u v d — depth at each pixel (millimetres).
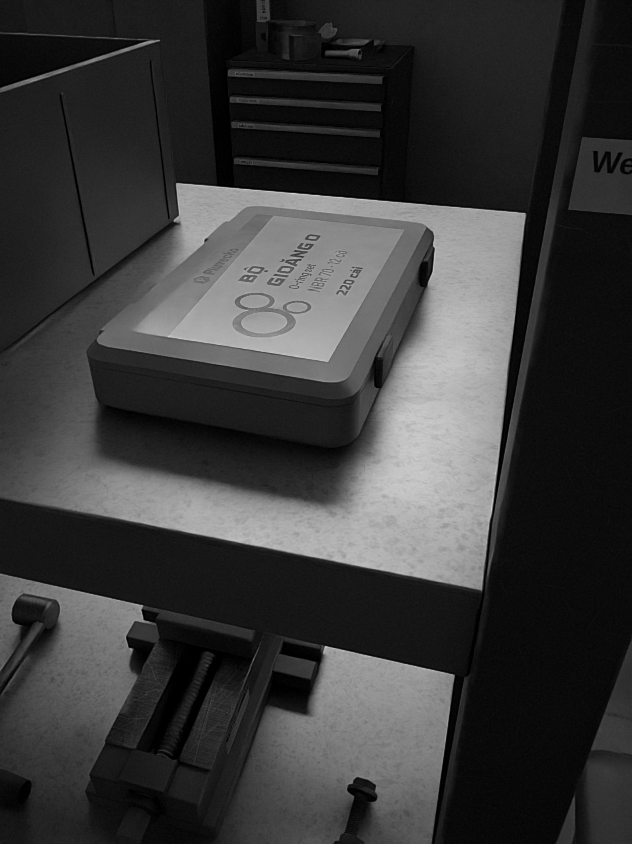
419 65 3557
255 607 363
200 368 393
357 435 399
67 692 757
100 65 531
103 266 578
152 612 810
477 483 376
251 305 448
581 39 222
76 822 650
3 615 839
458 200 3863
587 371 239
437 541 342
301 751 704
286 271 488
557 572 289
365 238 535
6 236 466
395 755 700
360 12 3498
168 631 723
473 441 405
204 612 376
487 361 475
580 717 333
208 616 377
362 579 332
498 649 322
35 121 474
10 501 368
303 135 3256
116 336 417
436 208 711
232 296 458
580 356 237
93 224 555
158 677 701
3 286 472
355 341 411
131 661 788
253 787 675
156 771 624
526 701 336
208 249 520
